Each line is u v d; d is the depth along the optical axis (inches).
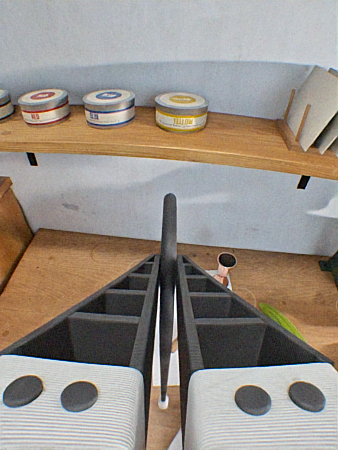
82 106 18.72
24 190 26.27
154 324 2.52
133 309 2.40
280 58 15.58
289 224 26.71
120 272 26.69
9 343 20.15
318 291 26.06
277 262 28.74
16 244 27.17
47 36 15.54
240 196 24.64
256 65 16.10
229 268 23.14
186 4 13.89
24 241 28.80
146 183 24.48
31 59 16.64
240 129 16.75
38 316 22.31
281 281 26.88
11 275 26.48
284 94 17.31
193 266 3.44
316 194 23.52
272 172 22.32
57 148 14.75
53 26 15.11
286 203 24.70
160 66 16.74
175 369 20.00
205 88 17.65
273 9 13.69
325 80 13.71
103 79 17.60
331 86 13.00
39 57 16.53
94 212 27.87
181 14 14.29
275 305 24.77
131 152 14.69
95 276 26.11
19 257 27.93
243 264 28.33
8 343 20.14
